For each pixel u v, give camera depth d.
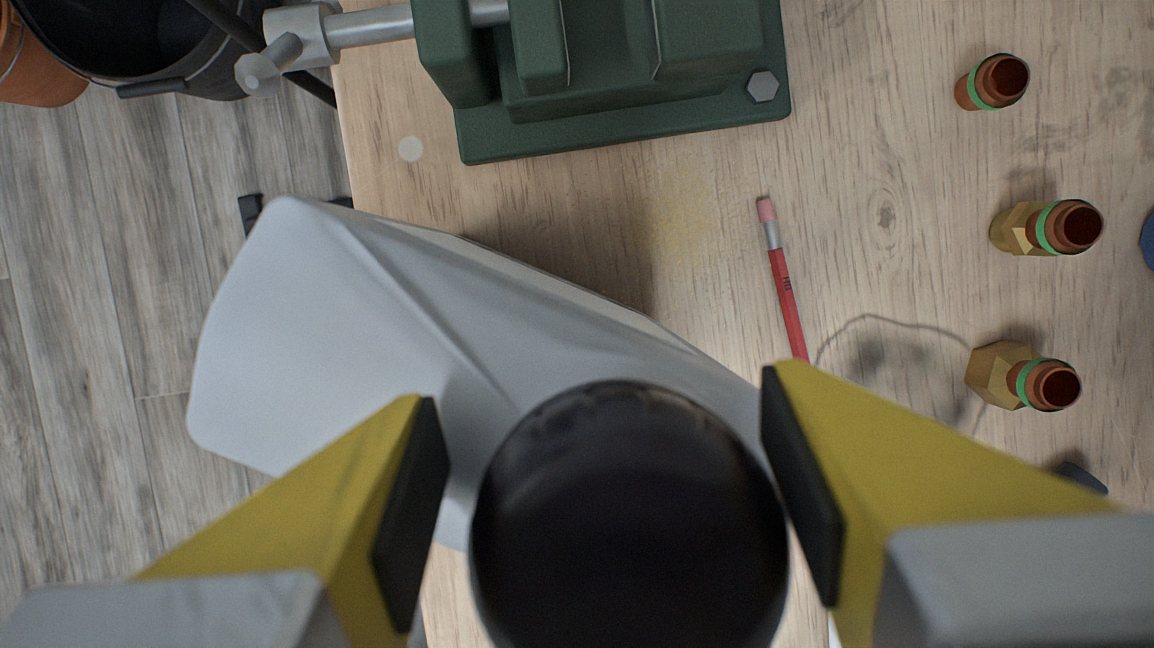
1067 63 0.312
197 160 1.152
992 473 0.071
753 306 0.324
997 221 0.313
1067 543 0.056
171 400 1.190
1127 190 0.317
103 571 1.219
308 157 1.149
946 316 0.323
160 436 1.196
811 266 0.322
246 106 1.143
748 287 0.323
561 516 0.083
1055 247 0.281
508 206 0.321
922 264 0.321
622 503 0.083
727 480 0.084
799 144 0.317
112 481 1.204
